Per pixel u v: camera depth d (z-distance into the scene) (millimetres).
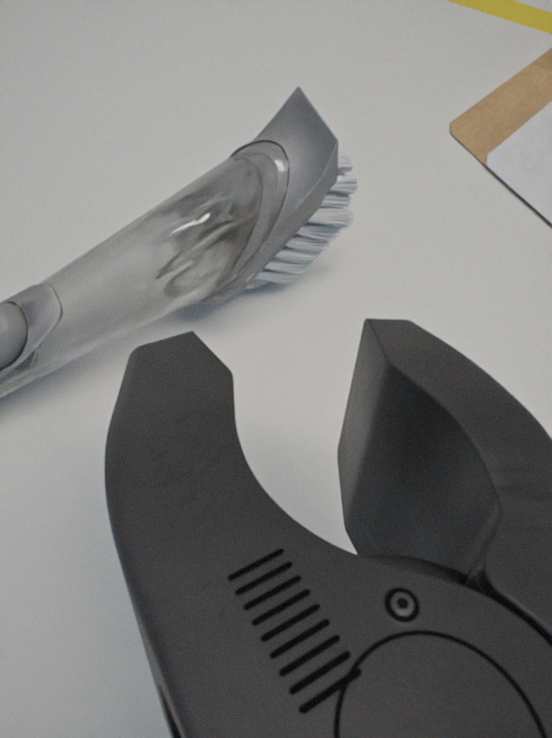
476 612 75
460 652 71
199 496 87
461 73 331
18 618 212
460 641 71
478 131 316
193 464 92
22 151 278
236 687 66
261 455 243
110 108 293
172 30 315
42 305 195
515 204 304
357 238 285
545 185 307
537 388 270
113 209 274
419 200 298
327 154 184
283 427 249
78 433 237
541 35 350
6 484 227
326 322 268
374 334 135
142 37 311
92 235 268
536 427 103
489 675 69
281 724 63
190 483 89
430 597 76
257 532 82
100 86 297
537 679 69
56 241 265
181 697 65
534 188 305
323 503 240
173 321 259
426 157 308
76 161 280
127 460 93
